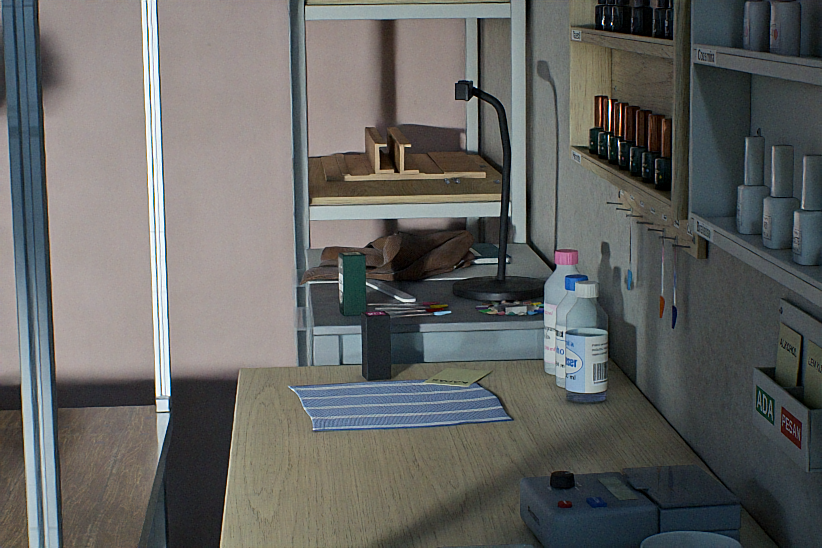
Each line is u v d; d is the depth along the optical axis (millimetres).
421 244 2640
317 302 2439
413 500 1665
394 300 2447
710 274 1749
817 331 1383
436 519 1605
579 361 2030
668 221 1881
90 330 3775
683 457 1804
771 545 1519
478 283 2478
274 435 1913
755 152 1437
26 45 1065
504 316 2319
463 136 3768
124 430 2141
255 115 3727
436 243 2661
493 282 2476
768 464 1553
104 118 3703
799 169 1401
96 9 3665
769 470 1551
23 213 1082
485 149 3684
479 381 2162
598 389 2036
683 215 1624
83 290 3759
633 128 1941
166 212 3746
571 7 2174
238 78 3711
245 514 1627
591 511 1475
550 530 1473
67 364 3783
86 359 3784
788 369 1449
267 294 3792
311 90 3727
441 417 1979
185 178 3737
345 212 2972
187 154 3729
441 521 1599
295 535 1563
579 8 2175
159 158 2197
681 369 1889
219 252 3769
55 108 3692
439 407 2027
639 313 2108
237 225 3762
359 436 1904
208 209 3752
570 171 2593
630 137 1943
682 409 1889
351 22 3710
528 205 3051
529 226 3045
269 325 3803
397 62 3732
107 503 1837
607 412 1997
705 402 1784
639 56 2017
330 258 2764
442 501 1661
